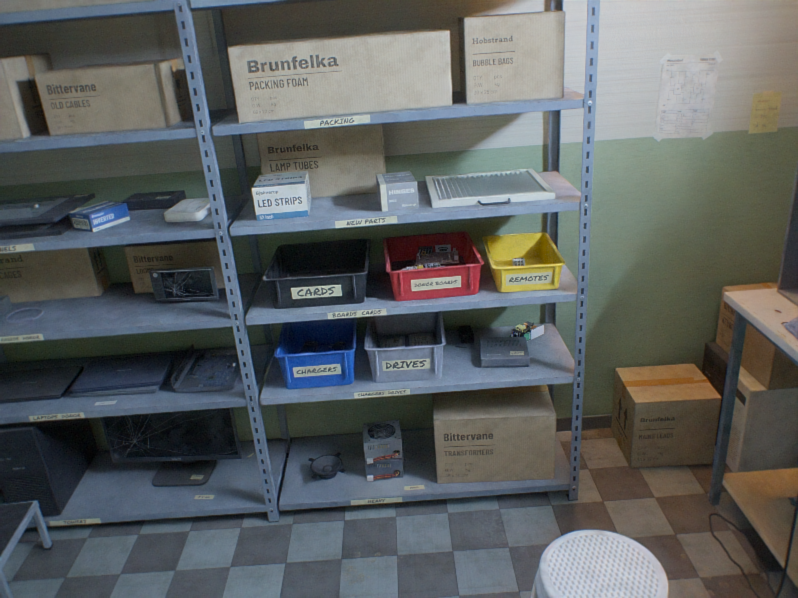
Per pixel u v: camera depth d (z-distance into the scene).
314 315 2.272
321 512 2.646
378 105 2.051
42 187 2.547
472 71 2.037
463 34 2.047
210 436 2.678
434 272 2.256
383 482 2.664
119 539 2.581
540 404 2.562
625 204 2.630
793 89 2.471
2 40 2.339
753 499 2.361
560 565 1.677
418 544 2.450
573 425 2.468
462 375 2.447
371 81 2.022
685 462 2.745
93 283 2.537
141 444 2.710
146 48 2.362
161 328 2.277
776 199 2.637
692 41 2.397
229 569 2.401
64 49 2.356
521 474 2.602
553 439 2.534
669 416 2.658
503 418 2.503
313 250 2.596
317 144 2.350
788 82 2.461
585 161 2.084
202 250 2.480
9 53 2.356
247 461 2.855
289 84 2.012
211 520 2.646
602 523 2.481
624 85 2.452
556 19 1.972
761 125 2.518
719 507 2.512
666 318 2.831
